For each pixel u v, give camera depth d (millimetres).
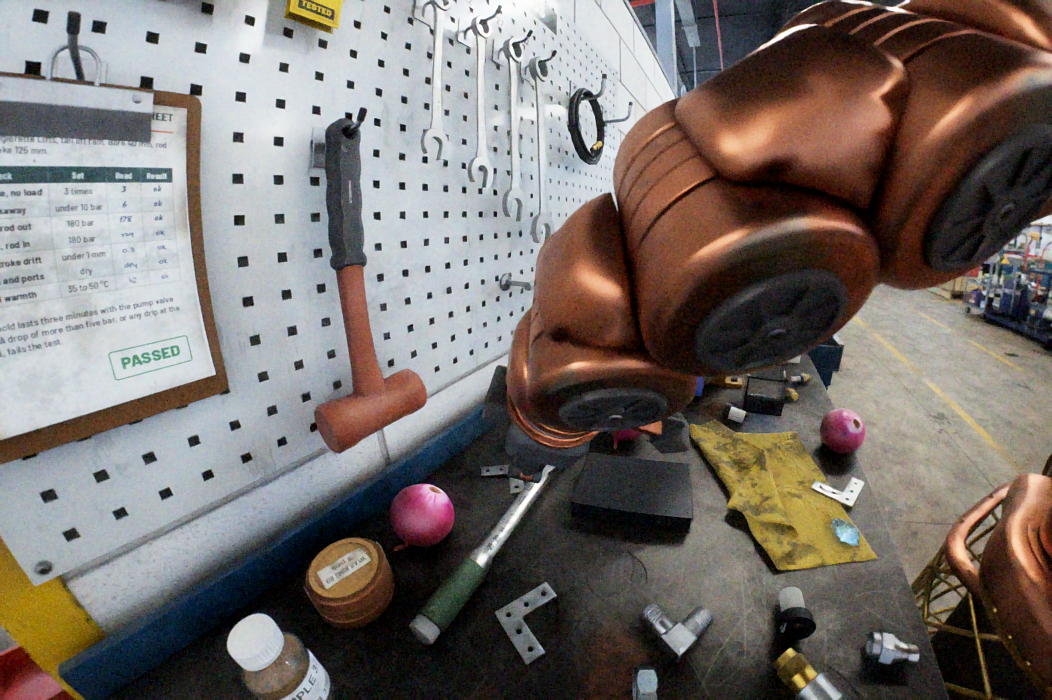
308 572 200
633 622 224
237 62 199
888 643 144
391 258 384
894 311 3976
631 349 105
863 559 244
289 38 236
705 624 205
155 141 139
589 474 406
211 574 173
